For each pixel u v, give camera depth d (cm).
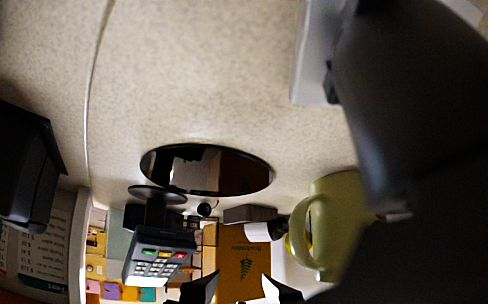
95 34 5.2
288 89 9.8
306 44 6.0
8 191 5.9
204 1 5.2
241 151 16.1
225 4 5.4
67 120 10.1
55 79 6.5
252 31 6.6
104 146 14.3
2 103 5.3
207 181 21.9
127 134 13.0
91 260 155.3
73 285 18.8
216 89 9.7
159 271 23.8
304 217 17.1
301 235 16.4
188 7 5.3
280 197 29.8
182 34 6.4
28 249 18.4
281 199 31.0
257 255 59.9
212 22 6.1
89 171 19.9
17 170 6.9
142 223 33.8
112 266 37.9
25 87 5.8
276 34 6.7
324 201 19.6
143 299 181.3
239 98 10.4
